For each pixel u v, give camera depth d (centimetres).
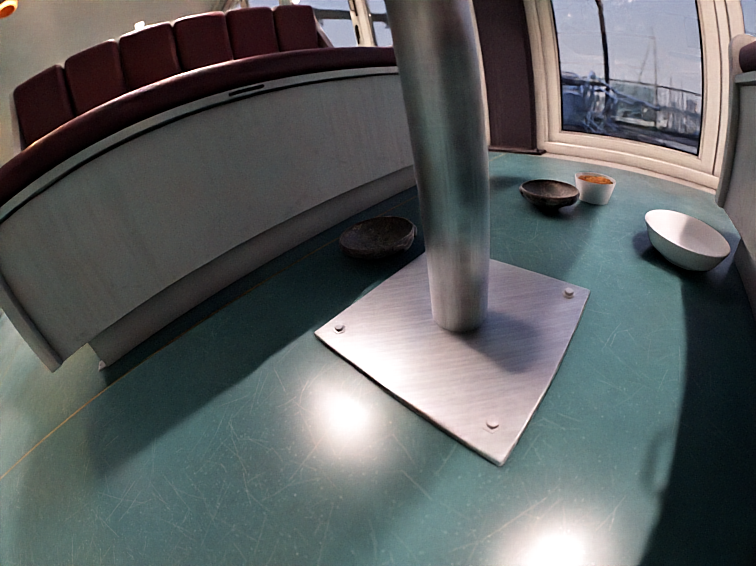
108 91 48.2
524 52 89.0
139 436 29.6
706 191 59.9
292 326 44.8
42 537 11.9
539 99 101.7
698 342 23.6
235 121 46.0
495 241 54.4
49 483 20.1
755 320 20.3
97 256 35.5
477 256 29.3
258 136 50.4
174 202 43.4
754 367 16.2
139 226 40.0
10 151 217.0
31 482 18.9
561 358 28.5
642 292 34.0
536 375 27.6
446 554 16.6
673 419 18.5
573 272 41.8
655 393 21.7
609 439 20.2
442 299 33.6
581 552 13.2
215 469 25.7
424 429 27.0
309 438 28.2
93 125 27.2
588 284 38.6
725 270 30.8
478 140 22.7
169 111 35.7
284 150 55.4
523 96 102.5
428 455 24.6
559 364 28.1
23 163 19.7
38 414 32.9
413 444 25.8
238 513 21.4
